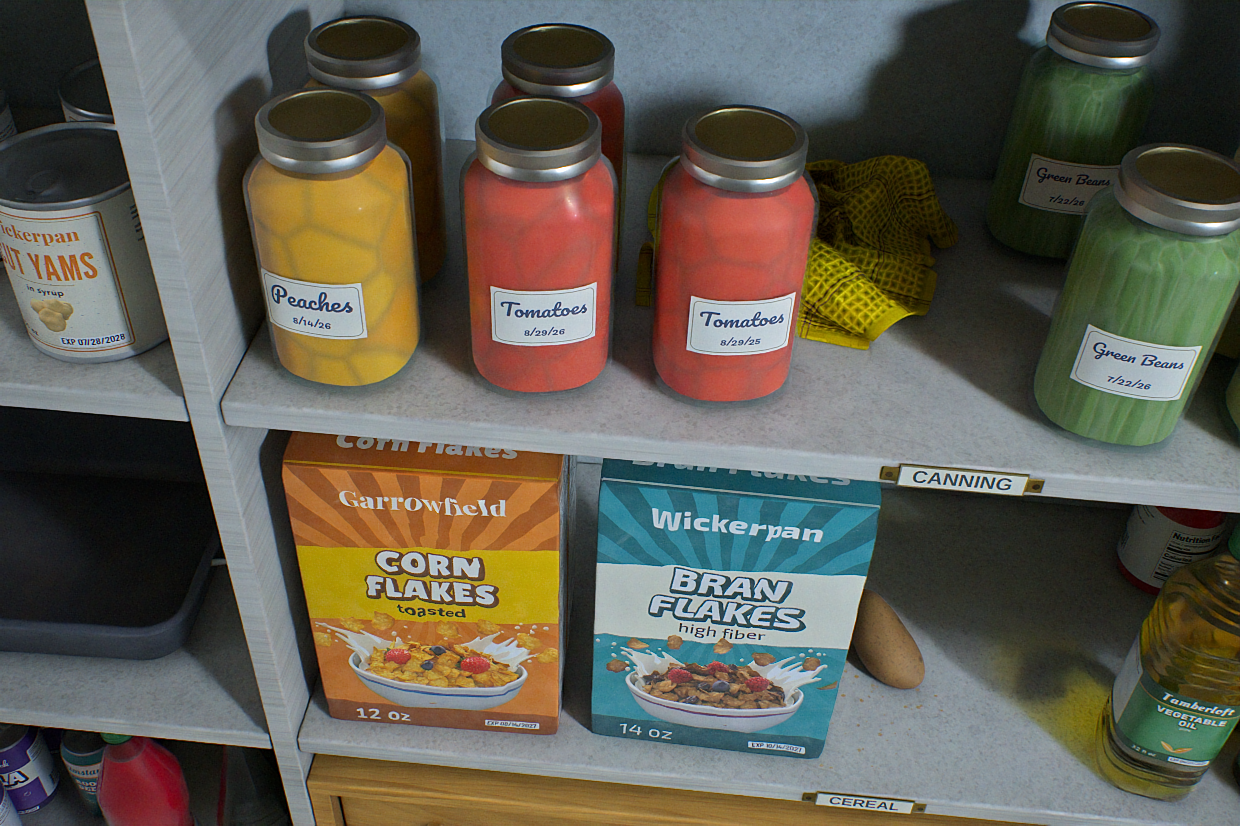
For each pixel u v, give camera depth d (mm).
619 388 788
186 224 693
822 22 940
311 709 1018
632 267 893
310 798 1059
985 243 934
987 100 969
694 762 993
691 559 859
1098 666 1081
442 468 827
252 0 765
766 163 671
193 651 1059
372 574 889
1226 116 960
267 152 684
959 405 787
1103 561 1178
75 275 744
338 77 755
